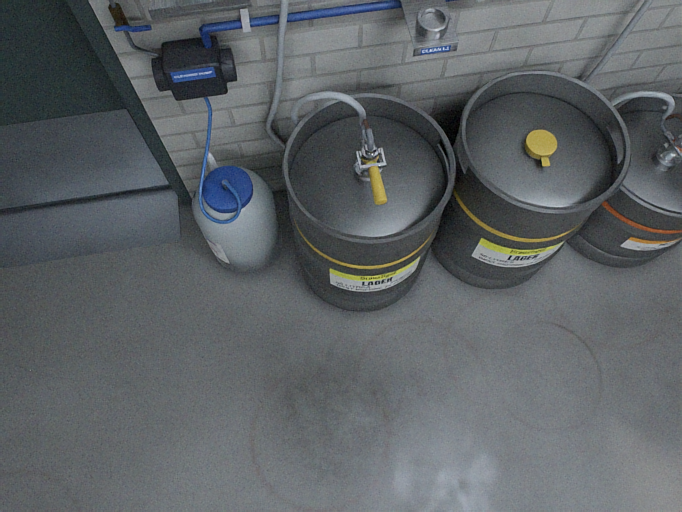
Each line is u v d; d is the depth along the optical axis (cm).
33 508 144.4
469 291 168.1
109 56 117.5
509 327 163.7
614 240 158.4
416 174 129.6
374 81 139.8
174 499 145.3
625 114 158.8
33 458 149.2
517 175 129.2
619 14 132.8
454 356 160.3
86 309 165.7
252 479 147.3
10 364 159.2
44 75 128.3
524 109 137.0
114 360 159.7
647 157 150.3
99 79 132.4
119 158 162.1
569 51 142.2
